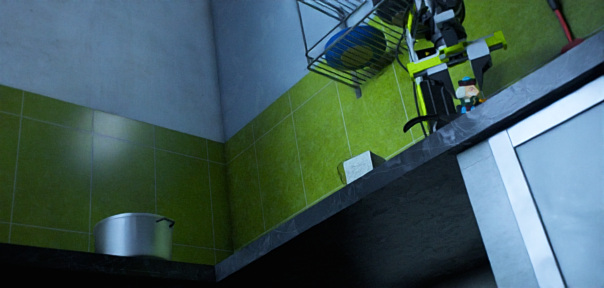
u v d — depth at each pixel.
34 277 1.135
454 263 1.448
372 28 1.806
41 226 1.930
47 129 2.104
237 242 2.374
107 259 1.185
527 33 1.549
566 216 0.772
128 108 2.385
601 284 0.721
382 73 1.934
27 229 1.896
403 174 0.964
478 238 1.303
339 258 1.298
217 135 2.632
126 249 1.577
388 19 1.750
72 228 1.993
